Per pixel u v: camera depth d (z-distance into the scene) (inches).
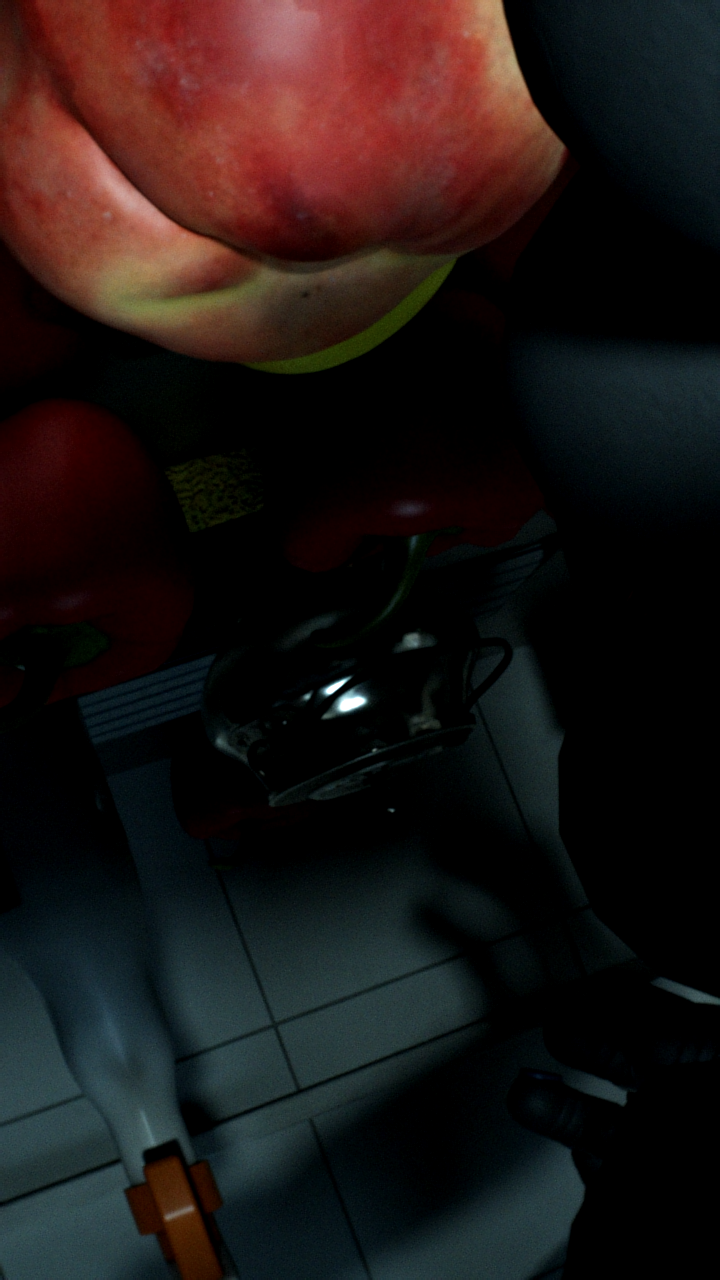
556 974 46.76
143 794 44.94
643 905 3.19
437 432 18.69
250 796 39.04
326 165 9.33
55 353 18.43
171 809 45.04
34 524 18.10
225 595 25.23
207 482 23.14
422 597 30.22
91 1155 42.09
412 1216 43.88
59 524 18.08
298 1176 43.36
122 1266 41.55
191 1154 27.41
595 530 2.55
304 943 45.06
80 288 10.54
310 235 9.63
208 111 9.18
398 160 9.49
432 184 9.71
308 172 9.33
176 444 22.57
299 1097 43.28
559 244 2.48
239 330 10.97
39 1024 42.61
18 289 16.67
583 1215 3.61
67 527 18.08
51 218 10.25
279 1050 44.11
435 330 19.22
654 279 2.34
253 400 22.06
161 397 20.79
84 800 26.88
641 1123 3.84
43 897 26.31
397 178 9.56
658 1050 19.86
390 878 46.19
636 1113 3.85
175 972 43.91
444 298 19.53
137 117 9.39
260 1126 42.81
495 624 43.92
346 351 15.04
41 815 26.51
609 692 3.27
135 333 11.10
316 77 9.09
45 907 26.30
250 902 44.95
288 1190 43.19
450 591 37.34
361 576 30.61
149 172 9.60
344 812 46.33
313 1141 43.71
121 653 19.52
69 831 26.54
